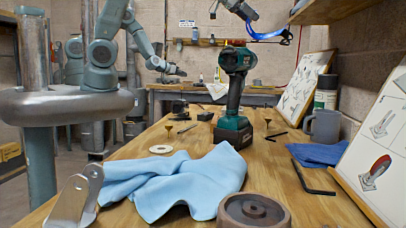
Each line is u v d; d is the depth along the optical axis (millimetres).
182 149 687
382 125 465
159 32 3315
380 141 451
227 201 379
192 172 495
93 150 2968
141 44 1417
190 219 383
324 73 907
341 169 531
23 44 960
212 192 422
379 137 458
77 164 2805
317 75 955
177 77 3381
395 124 434
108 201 404
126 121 3064
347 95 838
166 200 422
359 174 467
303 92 1028
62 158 2957
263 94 2673
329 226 374
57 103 890
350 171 498
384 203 383
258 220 340
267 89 2699
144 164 500
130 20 1397
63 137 3750
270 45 3153
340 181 491
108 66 998
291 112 1064
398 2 603
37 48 980
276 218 347
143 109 3170
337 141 778
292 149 700
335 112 808
